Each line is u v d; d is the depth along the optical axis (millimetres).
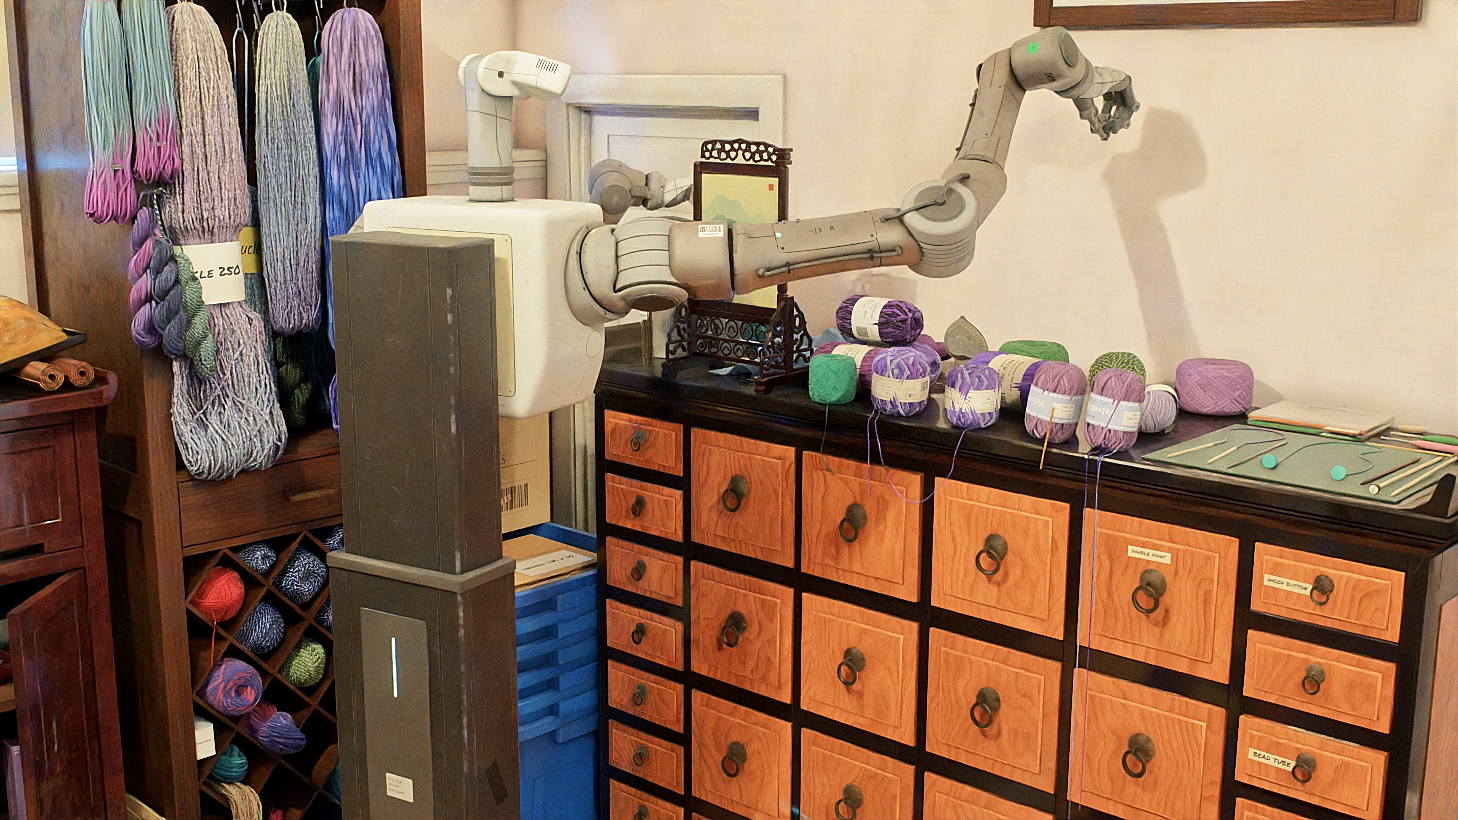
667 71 3221
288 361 2638
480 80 2134
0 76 2759
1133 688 2187
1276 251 2425
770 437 2577
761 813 2717
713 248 2080
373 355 2078
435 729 2118
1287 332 2433
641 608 2850
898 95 2851
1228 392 2368
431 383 2037
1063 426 2201
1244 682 2075
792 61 3002
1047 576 2255
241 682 2544
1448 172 2240
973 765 2394
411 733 2139
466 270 2019
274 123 2473
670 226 2105
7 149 2785
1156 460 2112
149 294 2305
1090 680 2231
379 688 2155
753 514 2620
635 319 3462
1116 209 2596
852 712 2540
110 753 2443
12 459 2269
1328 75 2333
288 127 2488
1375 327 2341
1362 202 2327
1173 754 2156
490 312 2071
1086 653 2236
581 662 2941
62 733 2307
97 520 2375
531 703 2862
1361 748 1980
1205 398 2377
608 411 2825
